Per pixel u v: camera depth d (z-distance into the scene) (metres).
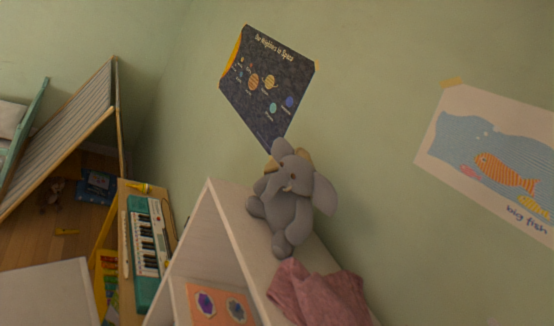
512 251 0.501
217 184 0.867
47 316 0.890
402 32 0.803
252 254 0.670
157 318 0.935
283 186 0.744
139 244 1.337
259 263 0.653
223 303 0.874
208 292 0.889
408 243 0.635
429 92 0.695
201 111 1.760
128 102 2.763
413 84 0.733
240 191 0.875
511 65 0.581
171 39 2.713
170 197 1.753
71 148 1.731
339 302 0.579
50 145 2.164
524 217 0.501
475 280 0.529
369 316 0.620
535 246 0.481
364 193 0.753
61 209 2.056
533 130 0.525
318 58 1.050
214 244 0.915
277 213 0.719
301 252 0.729
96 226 2.064
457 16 0.695
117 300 1.371
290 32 1.243
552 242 0.467
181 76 2.278
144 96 2.774
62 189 2.259
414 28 0.777
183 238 0.899
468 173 0.585
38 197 2.117
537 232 0.484
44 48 2.577
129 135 2.821
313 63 1.063
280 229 0.715
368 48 0.881
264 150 1.146
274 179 0.714
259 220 0.785
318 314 0.543
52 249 1.808
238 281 0.952
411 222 0.643
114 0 2.585
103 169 2.622
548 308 0.451
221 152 1.416
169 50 2.728
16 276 0.960
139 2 2.616
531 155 0.517
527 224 0.496
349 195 0.786
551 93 0.521
